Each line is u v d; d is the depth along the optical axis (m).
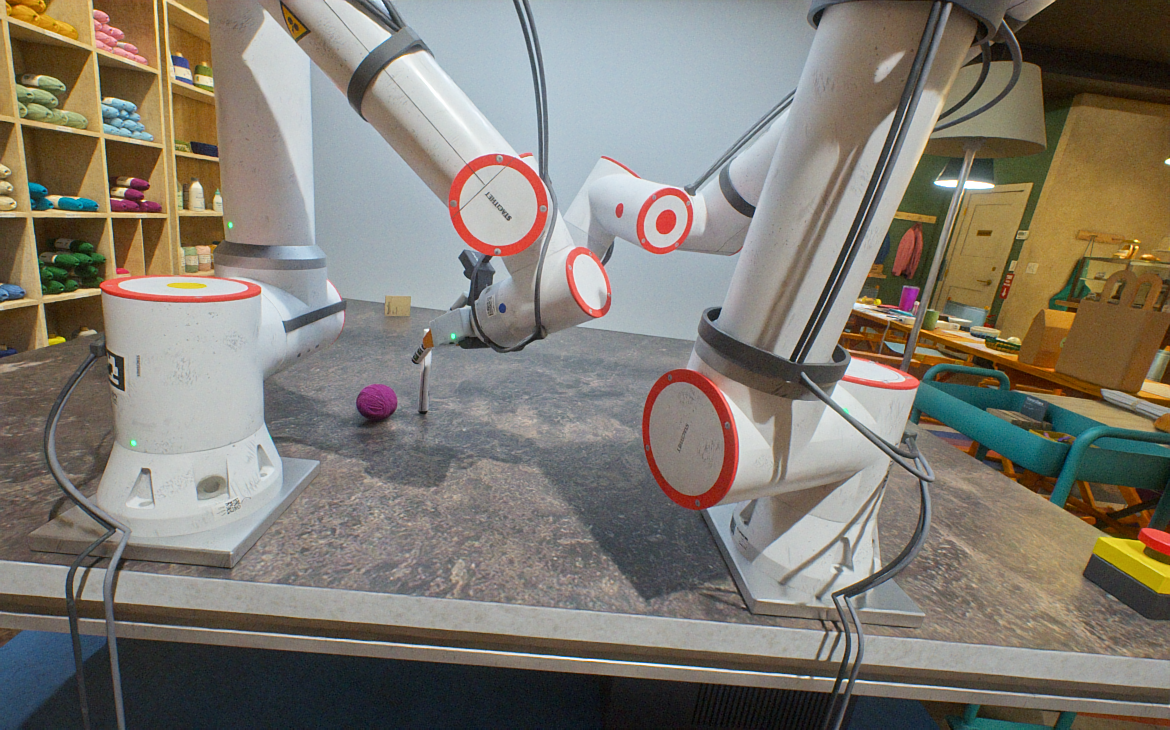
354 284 1.557
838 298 0.352
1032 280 5.595
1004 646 0.469
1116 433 0.946
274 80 0.512
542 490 0.626
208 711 0.785
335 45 0.376
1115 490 2.759
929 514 0.432
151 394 0.421
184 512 0.441
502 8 1.383
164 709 0.779
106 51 2.183
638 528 0.574
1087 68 4.316
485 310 0.573
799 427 0.380
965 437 3.309
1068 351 1.725
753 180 0.564
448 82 0.399
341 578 0.441
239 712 0.790
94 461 0.561
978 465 0.901
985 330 2.370
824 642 0.460
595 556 0.516
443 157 0.394
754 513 0.523
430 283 1.564
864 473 0.461
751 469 0.377
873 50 0.298
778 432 0.378
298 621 0.448
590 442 0.780
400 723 0.806
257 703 0.807
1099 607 0.544
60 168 2.238
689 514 0.617
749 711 0.832
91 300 2.383
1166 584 0.525
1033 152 1.482
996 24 0.289
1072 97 5.244
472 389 0.937
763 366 0.360
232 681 0.836
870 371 0.485
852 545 0.475
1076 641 0.487
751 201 0.581
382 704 0.832
